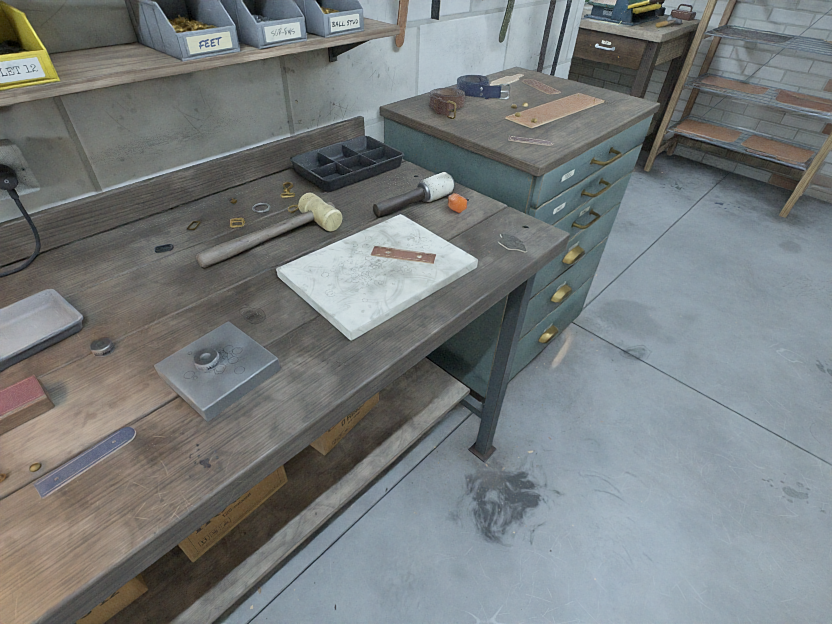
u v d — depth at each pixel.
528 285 1.059
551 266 1.412
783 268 2.431
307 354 0.696
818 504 1.457
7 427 0.576
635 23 2.780
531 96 1.417
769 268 2.426
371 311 0.743
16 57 0.602
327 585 1.236
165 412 0.610
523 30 1.617
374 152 1.203
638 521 1.396
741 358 1.925
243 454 0.568
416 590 1.235
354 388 0.651
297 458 1.272
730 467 1.543
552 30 1.744
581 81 3.746
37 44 0.628
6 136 0.763
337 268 0.826
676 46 2.969
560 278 1.534
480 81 1.429
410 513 1.389
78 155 0.848
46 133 0.799
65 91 0.653
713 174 3.279
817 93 2.815
